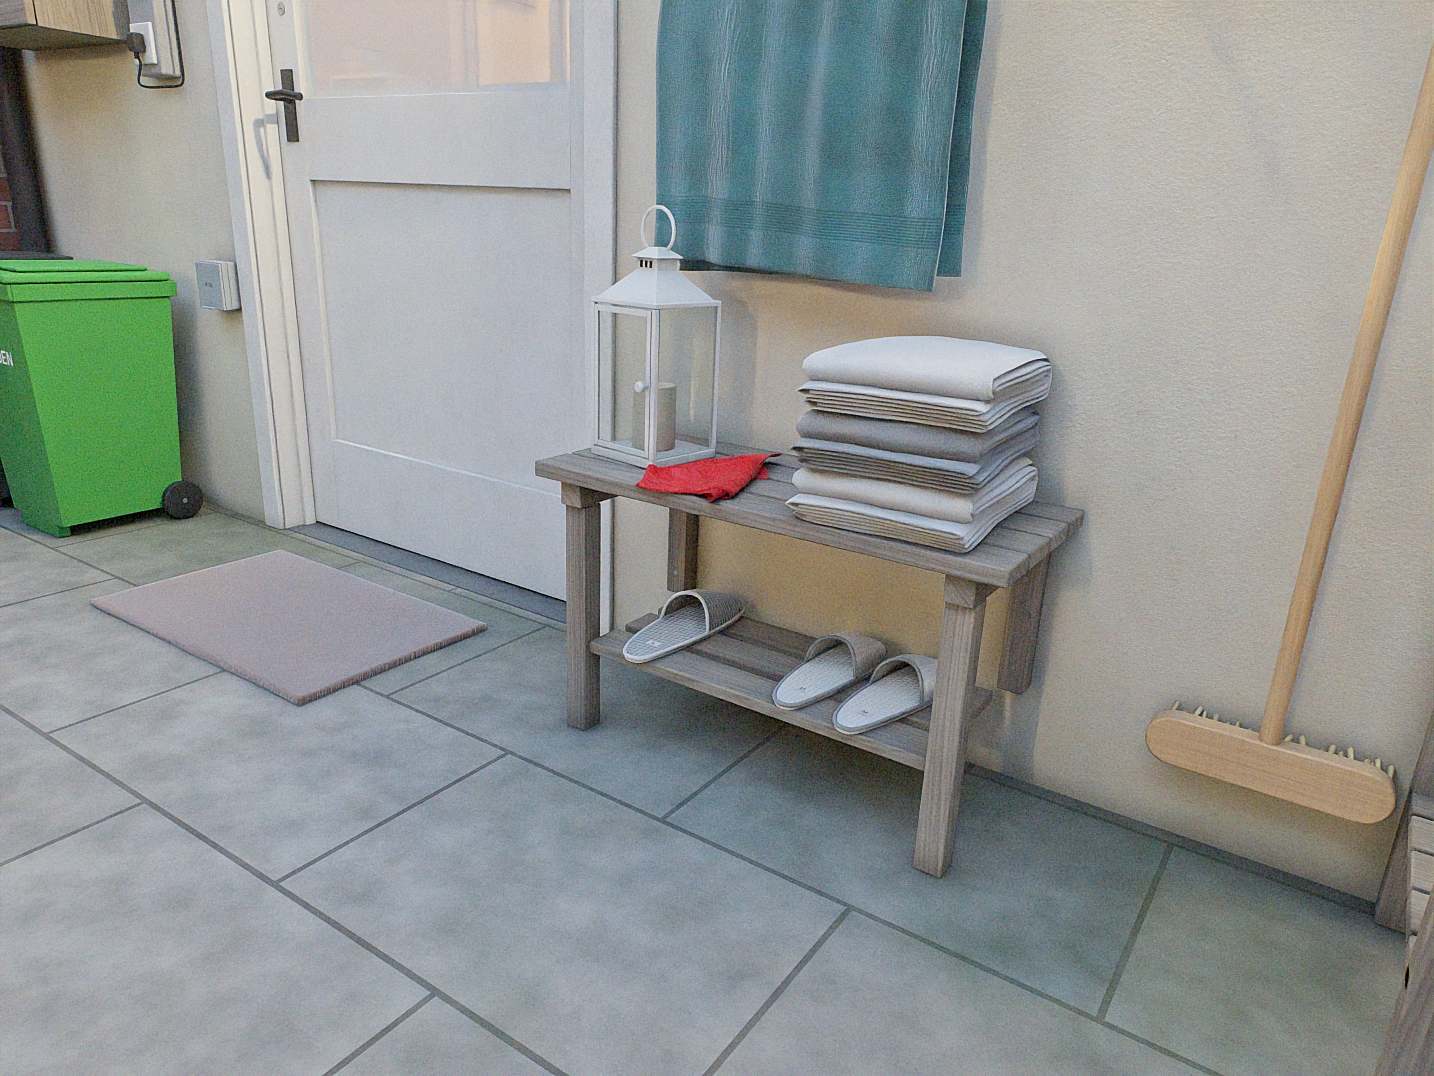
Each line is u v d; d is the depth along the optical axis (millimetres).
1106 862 1347
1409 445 1155
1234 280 1214
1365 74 1099
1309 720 1285
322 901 1207
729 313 1633
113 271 2359
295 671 1757
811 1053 1019
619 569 1913
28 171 2758
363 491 2449
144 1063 978
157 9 2252
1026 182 1322
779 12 1348
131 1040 1004
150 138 2460
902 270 1338
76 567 2228
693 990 1093
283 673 1747
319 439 2500
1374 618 1217
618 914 1205
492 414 2143
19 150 2732
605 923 1189
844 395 1168
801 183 1389
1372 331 1091
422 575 2268
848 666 1505
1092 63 1245
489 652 1892
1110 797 1461
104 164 2607
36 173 2818
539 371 2034
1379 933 1238
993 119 1327
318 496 2563
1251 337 1218
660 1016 1056
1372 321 1089
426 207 2105
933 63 1251
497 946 1145
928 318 1443
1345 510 1206
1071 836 1400
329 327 2391
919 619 1569
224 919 1172
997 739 1542
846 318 1516
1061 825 1425
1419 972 879
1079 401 1350
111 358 2368
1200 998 1118
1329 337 1174
